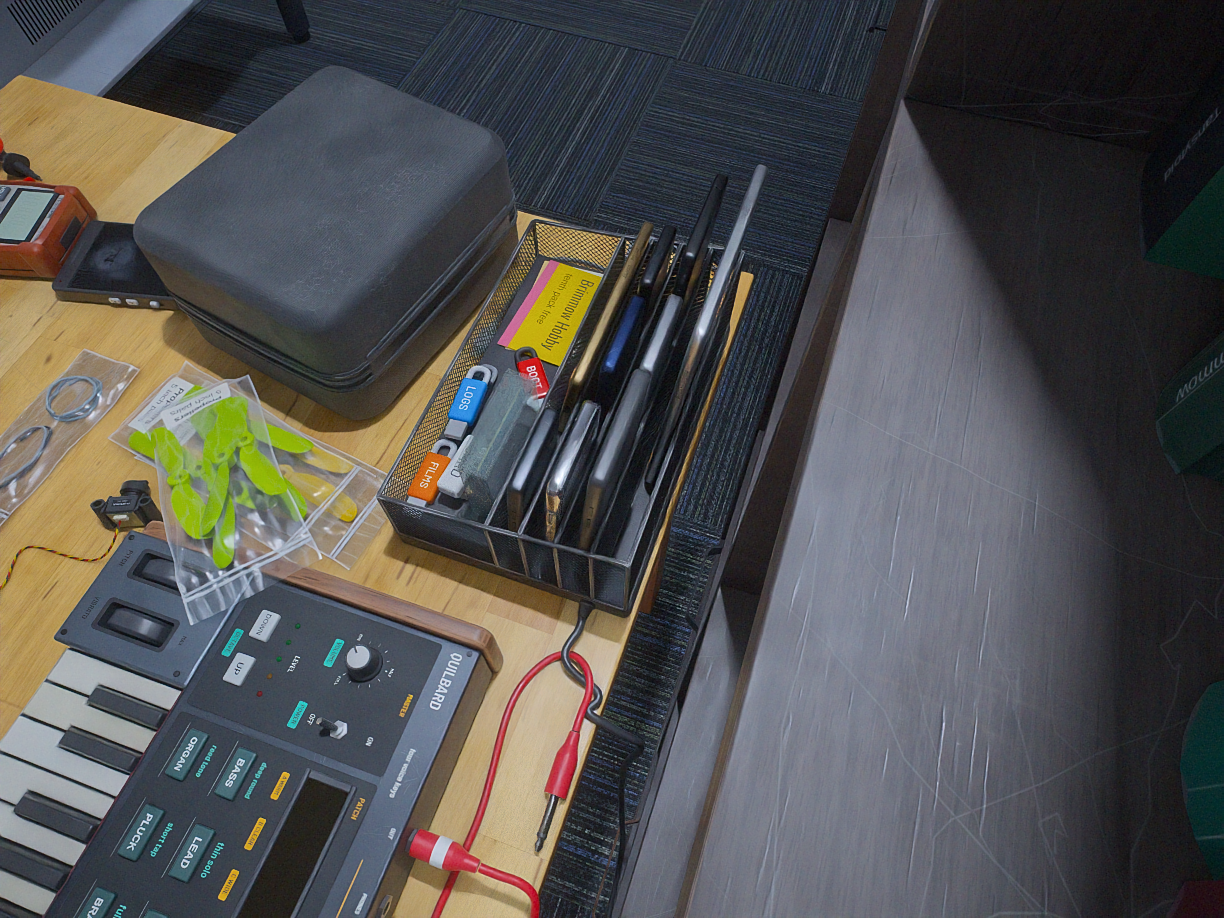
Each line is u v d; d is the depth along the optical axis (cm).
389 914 41.1
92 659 43.7
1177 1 15.7
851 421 14.6
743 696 12.1
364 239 49.8
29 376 58.8
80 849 39.0
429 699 42.3
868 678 12.3
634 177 175.6
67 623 44.0
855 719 11.9
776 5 208.9
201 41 196.7
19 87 75.1
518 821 44.5
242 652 43.3
